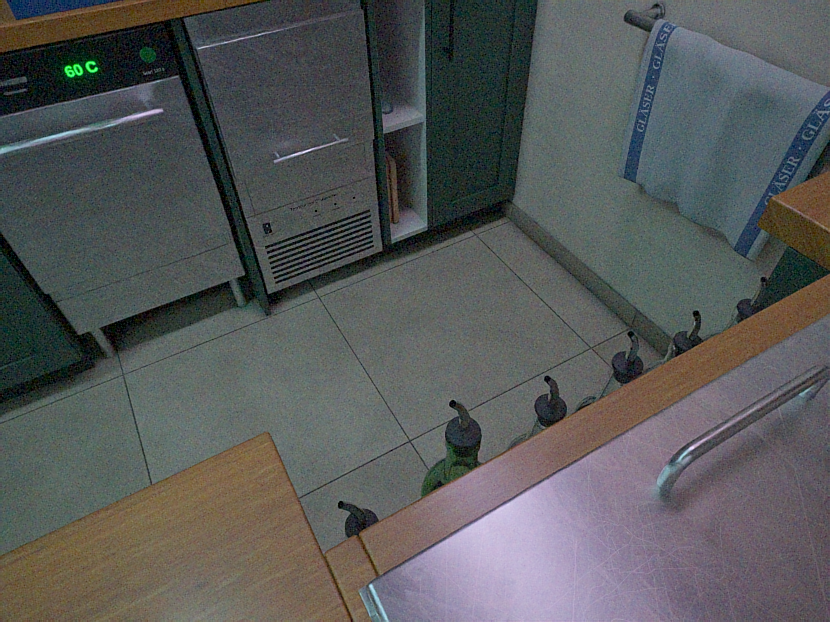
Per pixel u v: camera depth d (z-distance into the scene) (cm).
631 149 133.1
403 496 136.0
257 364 164.6
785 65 105.6
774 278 64.8
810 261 60.5
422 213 187.3
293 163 147.4
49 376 160.2
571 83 155.0
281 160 140.2
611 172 154.2
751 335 48.5
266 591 35.6
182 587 35.9
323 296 182.9
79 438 149.6
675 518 36.1
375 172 165.3
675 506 36.6
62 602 35.5
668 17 122.5
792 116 98.5
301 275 175.9
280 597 35.3
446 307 178.1
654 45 117.6
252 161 141.4
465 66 156.8
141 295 157.1
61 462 145.0
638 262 158.1
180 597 35.5
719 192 117.6
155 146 129.8
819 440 39.6
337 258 178.8
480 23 150.7
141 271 152.4
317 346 168.6
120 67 116.2
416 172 179.4
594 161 158.4
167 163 133.5
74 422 153.0
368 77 142.7
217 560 36.9
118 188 131.6
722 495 37.0
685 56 112.0
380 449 144.7
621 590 33.3
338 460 142.9
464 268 190.2
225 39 122.2
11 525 134.3
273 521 38.6
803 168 100.4
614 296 171.3
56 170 122.8
